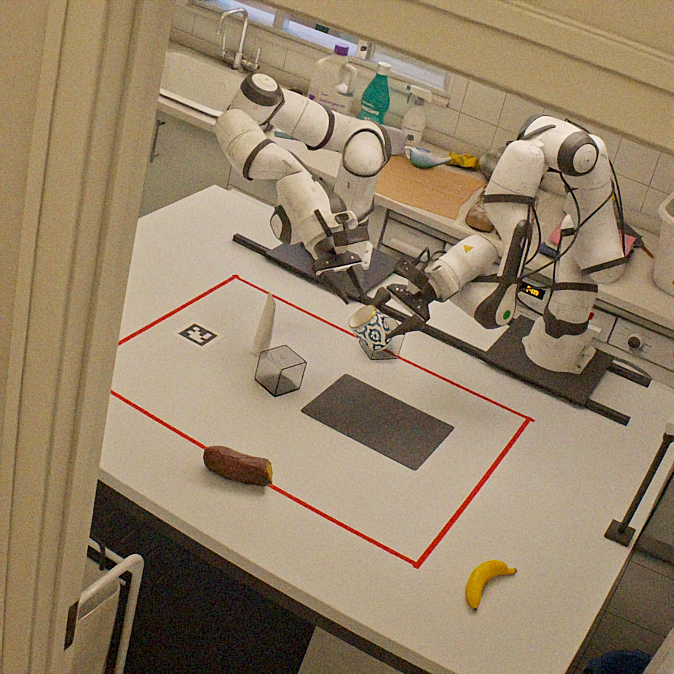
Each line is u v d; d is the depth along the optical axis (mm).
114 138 1120
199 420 2230
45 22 1093
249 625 2474
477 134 3870
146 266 2795
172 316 2595
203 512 1960
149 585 2545
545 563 1959
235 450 2078
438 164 3719
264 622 2492
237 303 2710
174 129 3878
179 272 2799
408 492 2119
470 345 2678
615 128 788
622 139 3572
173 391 2310
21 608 1360
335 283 2324
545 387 2543
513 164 2340
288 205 2428
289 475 2111
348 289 2828
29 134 1142
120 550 2645
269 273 2885
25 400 1232
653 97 765
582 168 2315
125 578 2552
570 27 785
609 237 2453
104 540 2668
